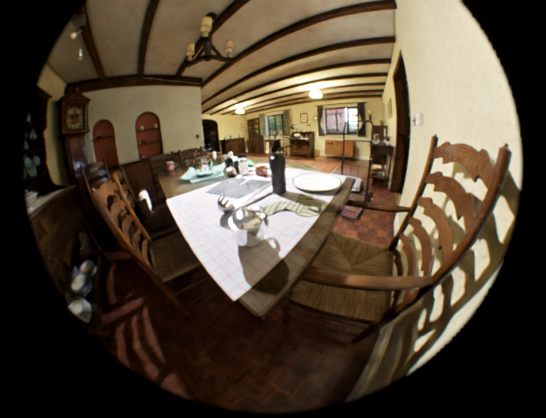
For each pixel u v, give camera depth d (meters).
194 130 2.260
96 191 0.225
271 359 0.261
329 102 4.758
